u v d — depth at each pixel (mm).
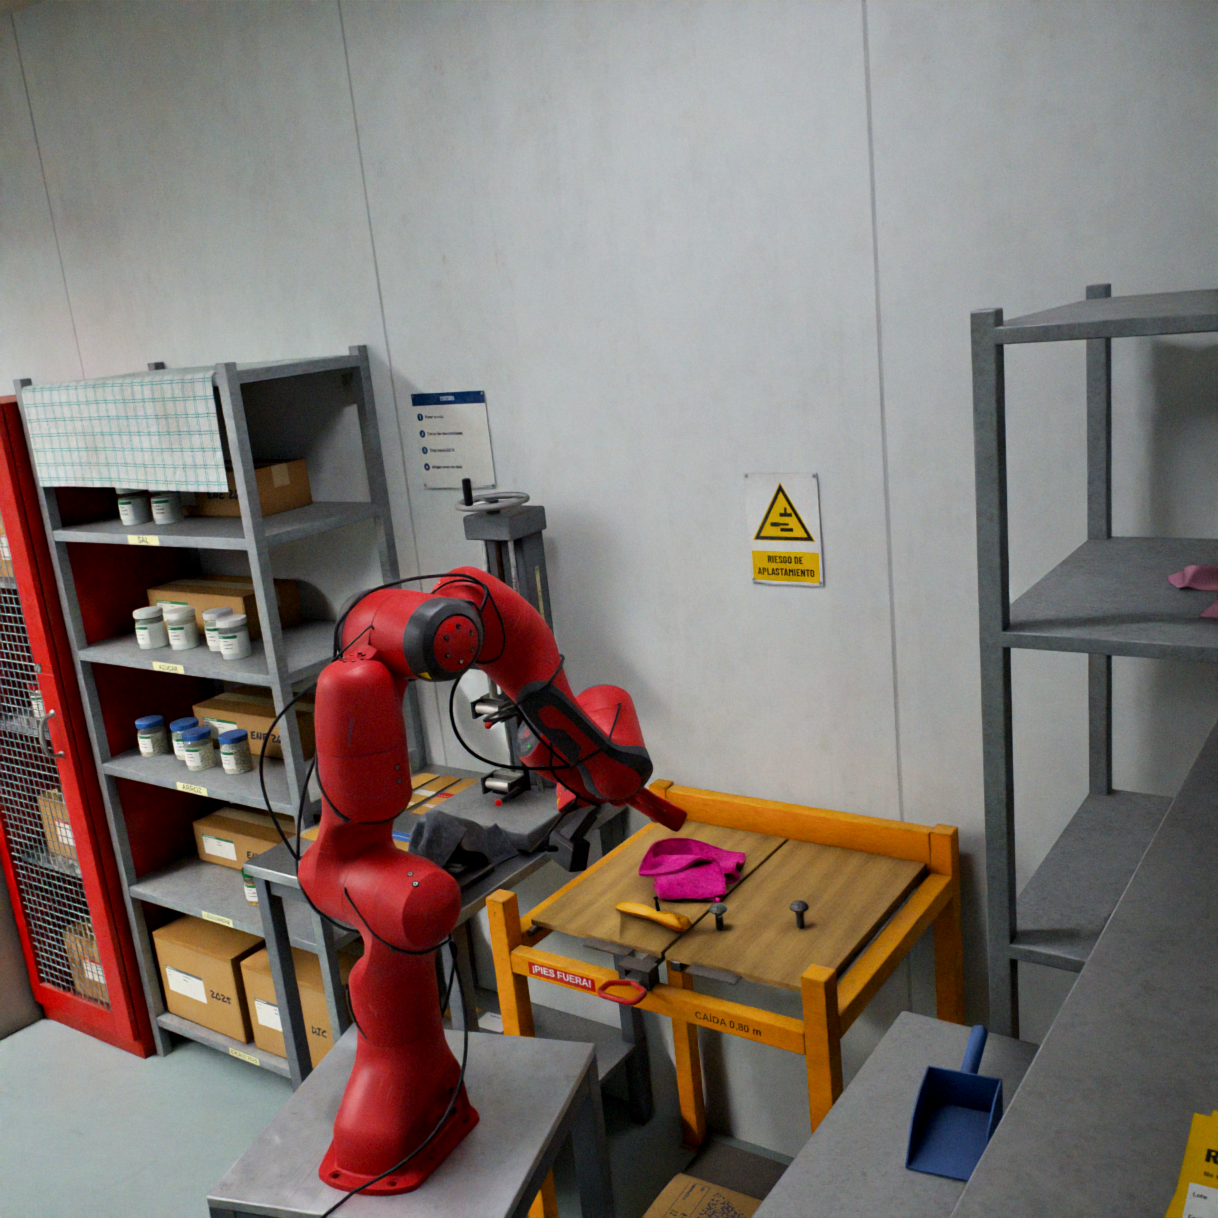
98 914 3250
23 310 3515
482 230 2552
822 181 2127
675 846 2366
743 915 2148
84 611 3126
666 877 2232
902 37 1992
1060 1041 725
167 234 3094
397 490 2878
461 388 2692
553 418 2575
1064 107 1887
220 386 2521
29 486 2988
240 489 2569
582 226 2417
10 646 3451
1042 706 2149
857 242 2120
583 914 2209
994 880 1600
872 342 2151
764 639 2427
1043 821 2202
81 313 3370
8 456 2944
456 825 2312
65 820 3239
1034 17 1878
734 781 2556
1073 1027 736
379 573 2983
